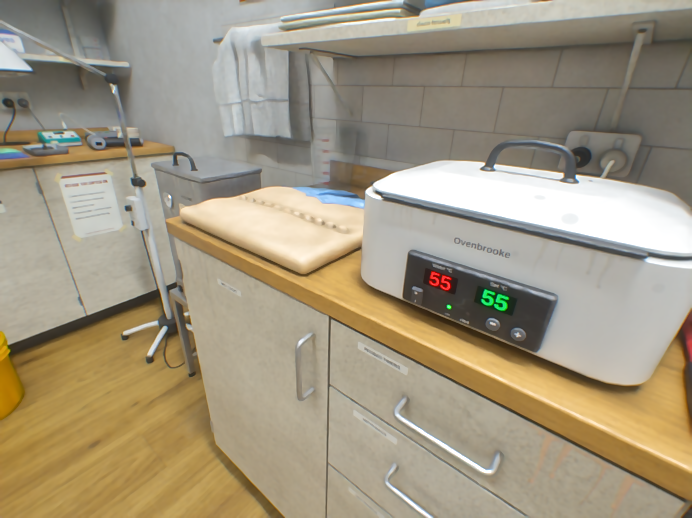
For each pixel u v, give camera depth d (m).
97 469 1.150
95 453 1.200
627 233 0.306
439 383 0.432
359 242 0.646
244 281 0.662
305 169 1.264
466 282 0.390
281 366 0.678
